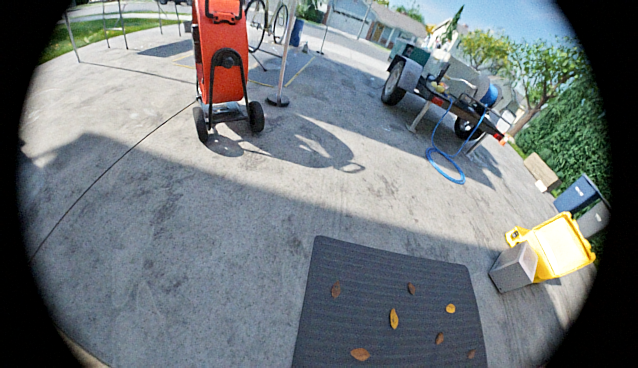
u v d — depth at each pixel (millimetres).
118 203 594
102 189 599
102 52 1567
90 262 416
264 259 654
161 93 1201
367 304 627
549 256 911
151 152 818
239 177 881
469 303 703
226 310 501
